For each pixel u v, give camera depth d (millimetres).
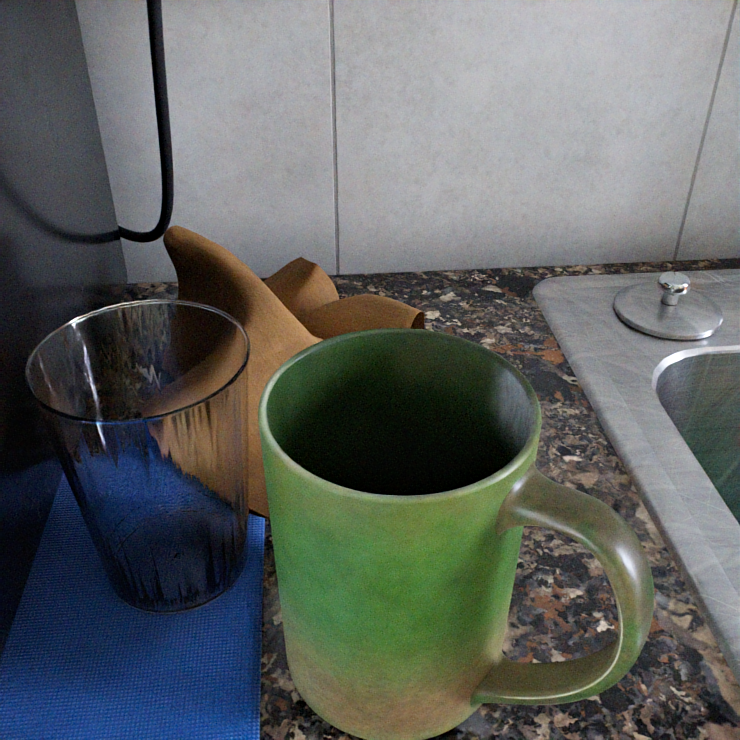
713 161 544
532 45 489
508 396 259
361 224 544
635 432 413
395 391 287
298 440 273
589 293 537
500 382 262
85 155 424
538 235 562
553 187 543
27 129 335
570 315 512
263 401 240
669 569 342
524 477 225
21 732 277
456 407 282
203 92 485
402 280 555
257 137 504
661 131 529
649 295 519
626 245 574
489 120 513
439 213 545
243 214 531
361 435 295
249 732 276
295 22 468
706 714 286
